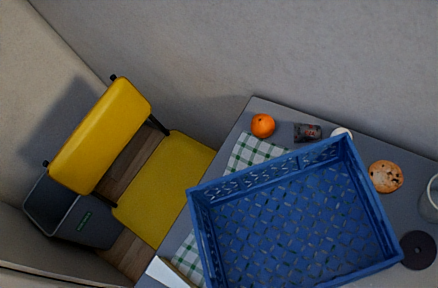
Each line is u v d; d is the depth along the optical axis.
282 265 0.655
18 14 1.131
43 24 1.237
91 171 1.000
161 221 1.085
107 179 1.823
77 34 1.189
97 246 1.530
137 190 1.166
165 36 0.856
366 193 0.593
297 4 0.514
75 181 0.973
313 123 0.786
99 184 1.825
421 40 0.428
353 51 0.537
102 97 0.960
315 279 0.622
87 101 1.578
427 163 0.656
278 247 0.674
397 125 0.644
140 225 1.103
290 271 0.653
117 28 0.963
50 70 1.349
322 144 0.619
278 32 0.606
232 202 0.750
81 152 0.947
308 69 0.657
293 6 0.523
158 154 1.211
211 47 0.786
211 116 1.217
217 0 0.614
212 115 1.202
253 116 0.846
